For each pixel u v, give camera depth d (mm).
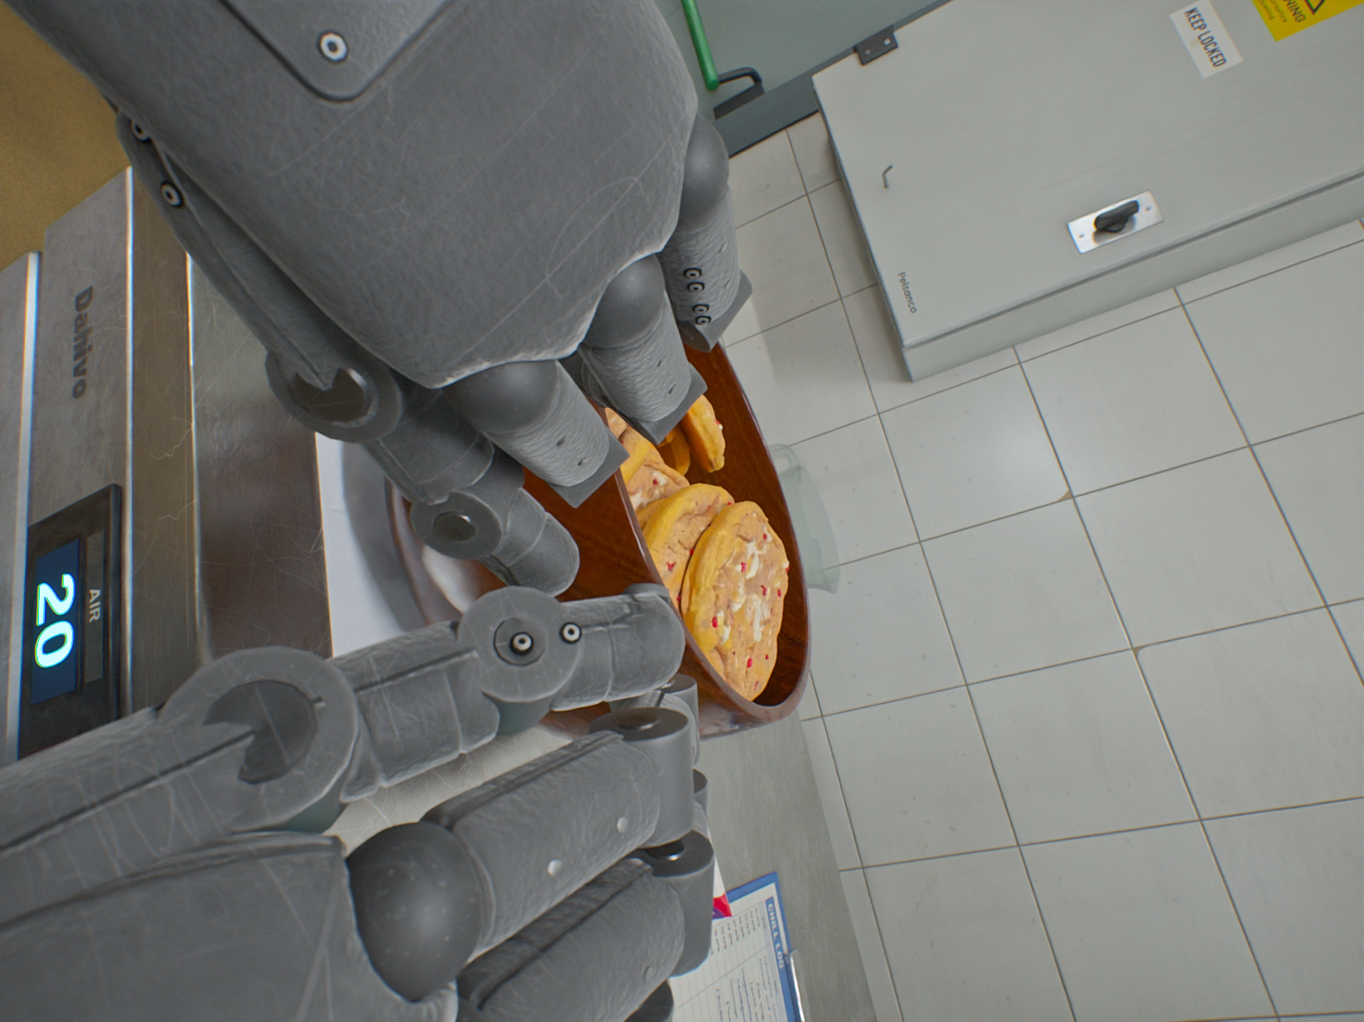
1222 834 823
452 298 101
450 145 92
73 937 68
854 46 1037
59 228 364
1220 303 916
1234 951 800
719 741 667
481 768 376
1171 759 854
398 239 95
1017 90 930
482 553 146
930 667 980
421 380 112
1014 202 907
